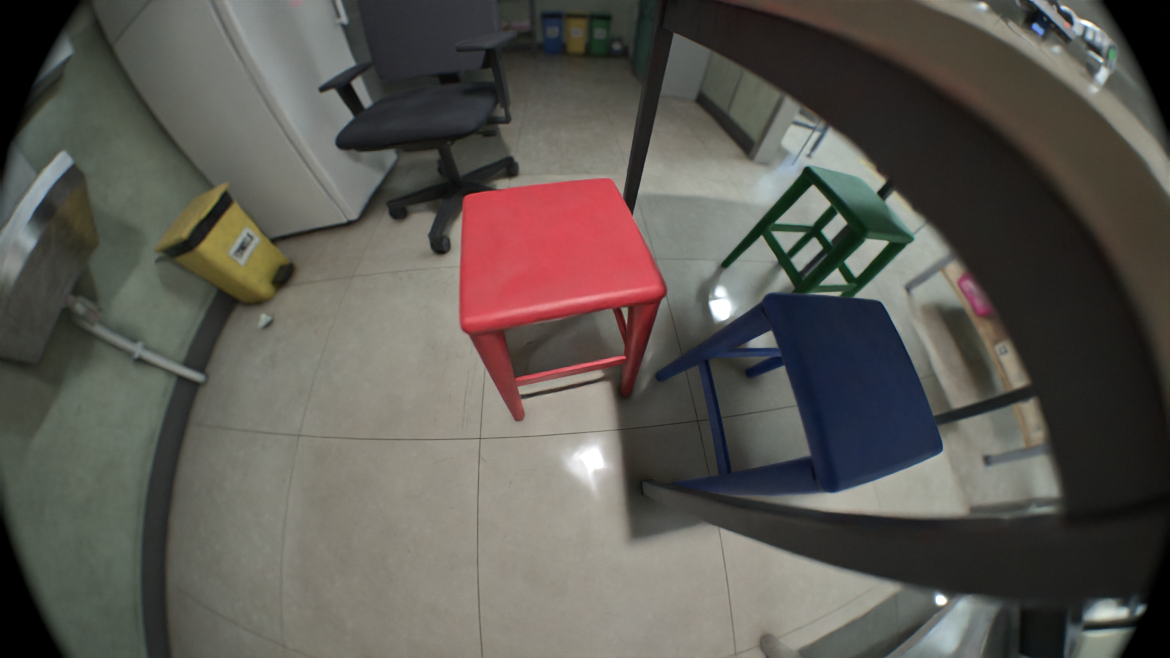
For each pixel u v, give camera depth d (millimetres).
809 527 143
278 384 640
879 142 93
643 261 337
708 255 982
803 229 784
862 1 50
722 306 870
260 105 450
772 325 326
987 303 59
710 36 206
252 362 660
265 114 479
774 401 721
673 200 1138
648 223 1045
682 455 643
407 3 475
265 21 307
